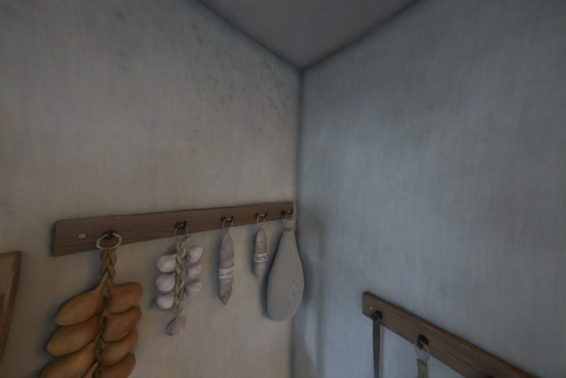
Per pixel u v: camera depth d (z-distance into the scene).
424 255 0.555
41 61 0.415
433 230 0.539
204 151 0.612
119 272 0.493
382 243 0.635
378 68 0.647
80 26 0.445
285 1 0.571
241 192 0.709
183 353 0.607
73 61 0.437
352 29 0.659
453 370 0.527
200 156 0.604
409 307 0.584
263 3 0.580
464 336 0.508
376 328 0.607
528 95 0.440
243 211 0.691
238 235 0.710
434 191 0.537
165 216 0.526
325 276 0.799
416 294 0.571
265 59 0.756
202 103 0.602
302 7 0.587
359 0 0.567
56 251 0.414
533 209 0.432
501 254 0.460
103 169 0.464
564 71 0.419
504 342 0.468
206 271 0.635
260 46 0.738
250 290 0.759
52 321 0.439
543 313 0.433
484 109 0.477
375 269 0.652
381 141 0.636
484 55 0.483
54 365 0.407
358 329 0.699
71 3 0.440
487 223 0.472
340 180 0.746
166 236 0.531
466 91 0.499
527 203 0.437
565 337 0.422
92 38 0.454
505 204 0.454
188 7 0.573
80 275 0.454
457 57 0.514
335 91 0.764
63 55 0.430
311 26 0.649
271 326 0.845
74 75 0.437
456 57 0.515
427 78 0.553
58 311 0.396
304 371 0.888
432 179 0.540
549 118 0.424
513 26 0.461
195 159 0.594
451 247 0.515
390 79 0.620
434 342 0.528
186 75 0.570
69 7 0.438
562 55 0.422
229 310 0.701
